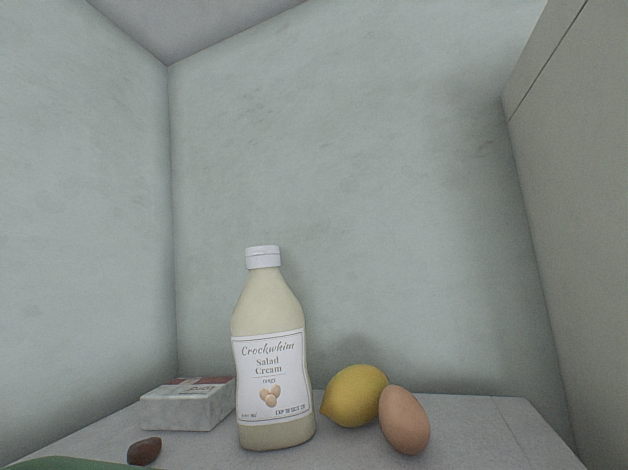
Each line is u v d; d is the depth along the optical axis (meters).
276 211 0.493
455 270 0.385
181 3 0.492
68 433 0.364
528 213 0.355
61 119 0.410
